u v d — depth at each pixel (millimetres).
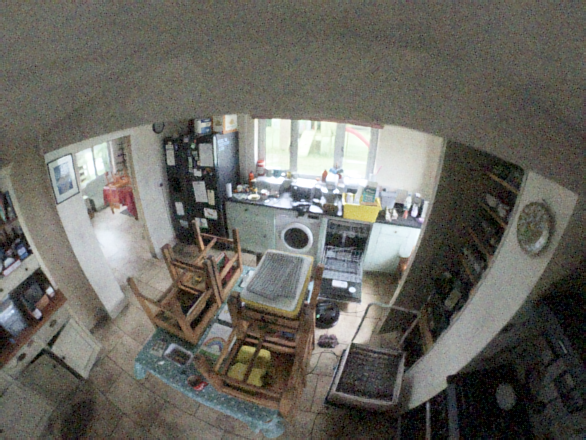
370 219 2451
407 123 394
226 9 209
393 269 2770
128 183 3869
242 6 206
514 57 133
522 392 420
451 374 783
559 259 347
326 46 360
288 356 1128
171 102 497
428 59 309
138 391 1192
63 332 916
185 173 2770
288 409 780
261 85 434
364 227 2972
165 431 925
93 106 564
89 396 883
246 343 1192
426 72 326
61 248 1319
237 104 467
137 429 835
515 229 627
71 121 638
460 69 291
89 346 1200
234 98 461
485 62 209
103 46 194
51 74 173
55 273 1215
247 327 1286
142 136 2332
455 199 1233
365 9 195
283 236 2971
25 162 785
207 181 2738
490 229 1132
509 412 362
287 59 393
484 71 250
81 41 138
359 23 250
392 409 1232
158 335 1175
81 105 577
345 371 1383
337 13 226
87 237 1563
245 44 390
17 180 728
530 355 514
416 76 339
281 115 2746
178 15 194
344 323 2227
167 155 2712
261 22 276
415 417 869
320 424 1195
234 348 1121
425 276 1565
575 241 289
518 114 271
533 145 282
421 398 946
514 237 629
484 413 446
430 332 1352
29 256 792
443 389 764
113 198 3789
